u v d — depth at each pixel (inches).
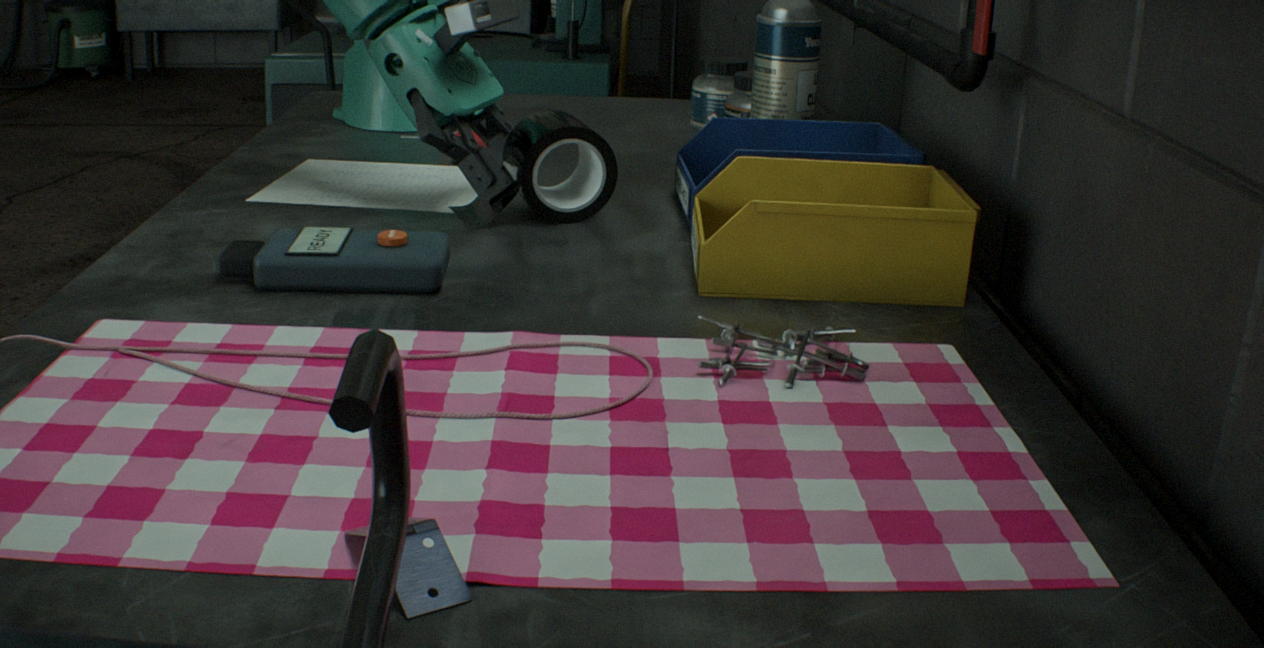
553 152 50.91
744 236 33.71
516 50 149.26
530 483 23.45
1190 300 25.98
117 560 19.85
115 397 26.10
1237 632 19.01
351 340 30.03
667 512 22.60
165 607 18.72
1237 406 23.91
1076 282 32.83
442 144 39.64
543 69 141.22
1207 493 24.80
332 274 33.06
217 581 19.58
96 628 17.99
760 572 20.71
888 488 23.78
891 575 20.71
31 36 269.68
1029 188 36.79
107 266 34.76
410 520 20.90
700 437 25.59
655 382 28.38
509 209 42.20
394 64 39.94
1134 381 28.83
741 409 27.13
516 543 21.29
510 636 18.68
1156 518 22.81
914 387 28.66
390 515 16.03
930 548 21.61
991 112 40.65
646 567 20.75
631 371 28.95
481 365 28.89
